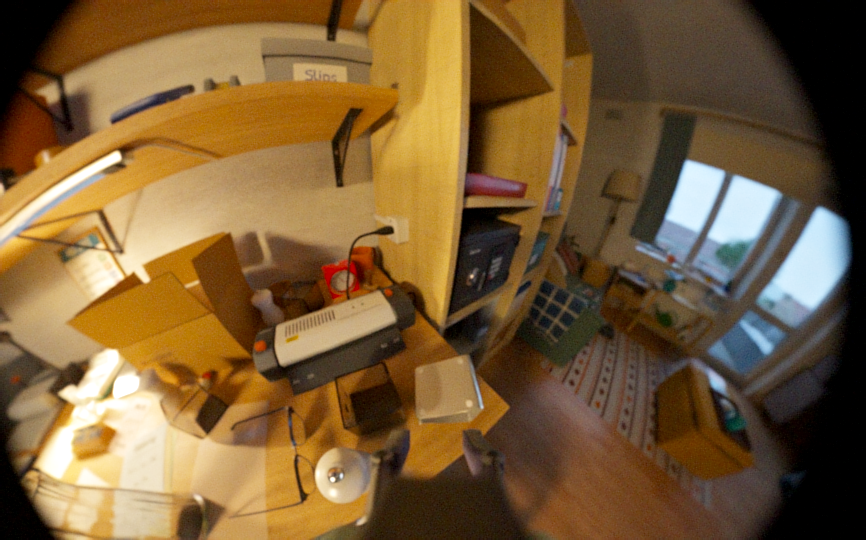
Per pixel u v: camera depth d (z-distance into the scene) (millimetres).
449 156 224
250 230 377
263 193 356
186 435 112
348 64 156
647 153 715
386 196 452
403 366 303
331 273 433
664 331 774
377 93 179
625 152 912
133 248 161
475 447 66
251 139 216
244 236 373
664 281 860
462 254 384
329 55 133
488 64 231
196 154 157
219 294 227
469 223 473
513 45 153
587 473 390
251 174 314
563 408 749
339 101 174
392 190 411
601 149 1125
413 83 211
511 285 638
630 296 1078
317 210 468
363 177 492
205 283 187
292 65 121
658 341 904
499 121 441
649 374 688
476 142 558
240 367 258
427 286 407
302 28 160
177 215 228
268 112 148
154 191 163
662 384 504
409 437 89
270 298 343
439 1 86
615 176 970
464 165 223
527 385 942
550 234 751
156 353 135
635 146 791
